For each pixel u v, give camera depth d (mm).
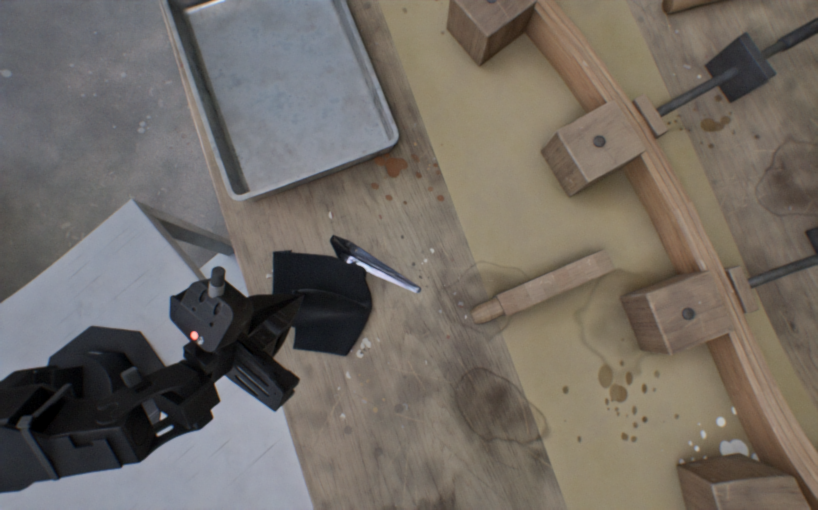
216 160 600
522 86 670
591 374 615
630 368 616
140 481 756
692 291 556
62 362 701
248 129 657
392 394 610
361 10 685
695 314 552
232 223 640
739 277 572
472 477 597
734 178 653
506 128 661
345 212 643
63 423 352
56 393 354
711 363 617
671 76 674
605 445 602
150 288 799
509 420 607
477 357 617
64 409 364
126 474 757
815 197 650
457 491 594
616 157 578
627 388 613
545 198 647
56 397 350
